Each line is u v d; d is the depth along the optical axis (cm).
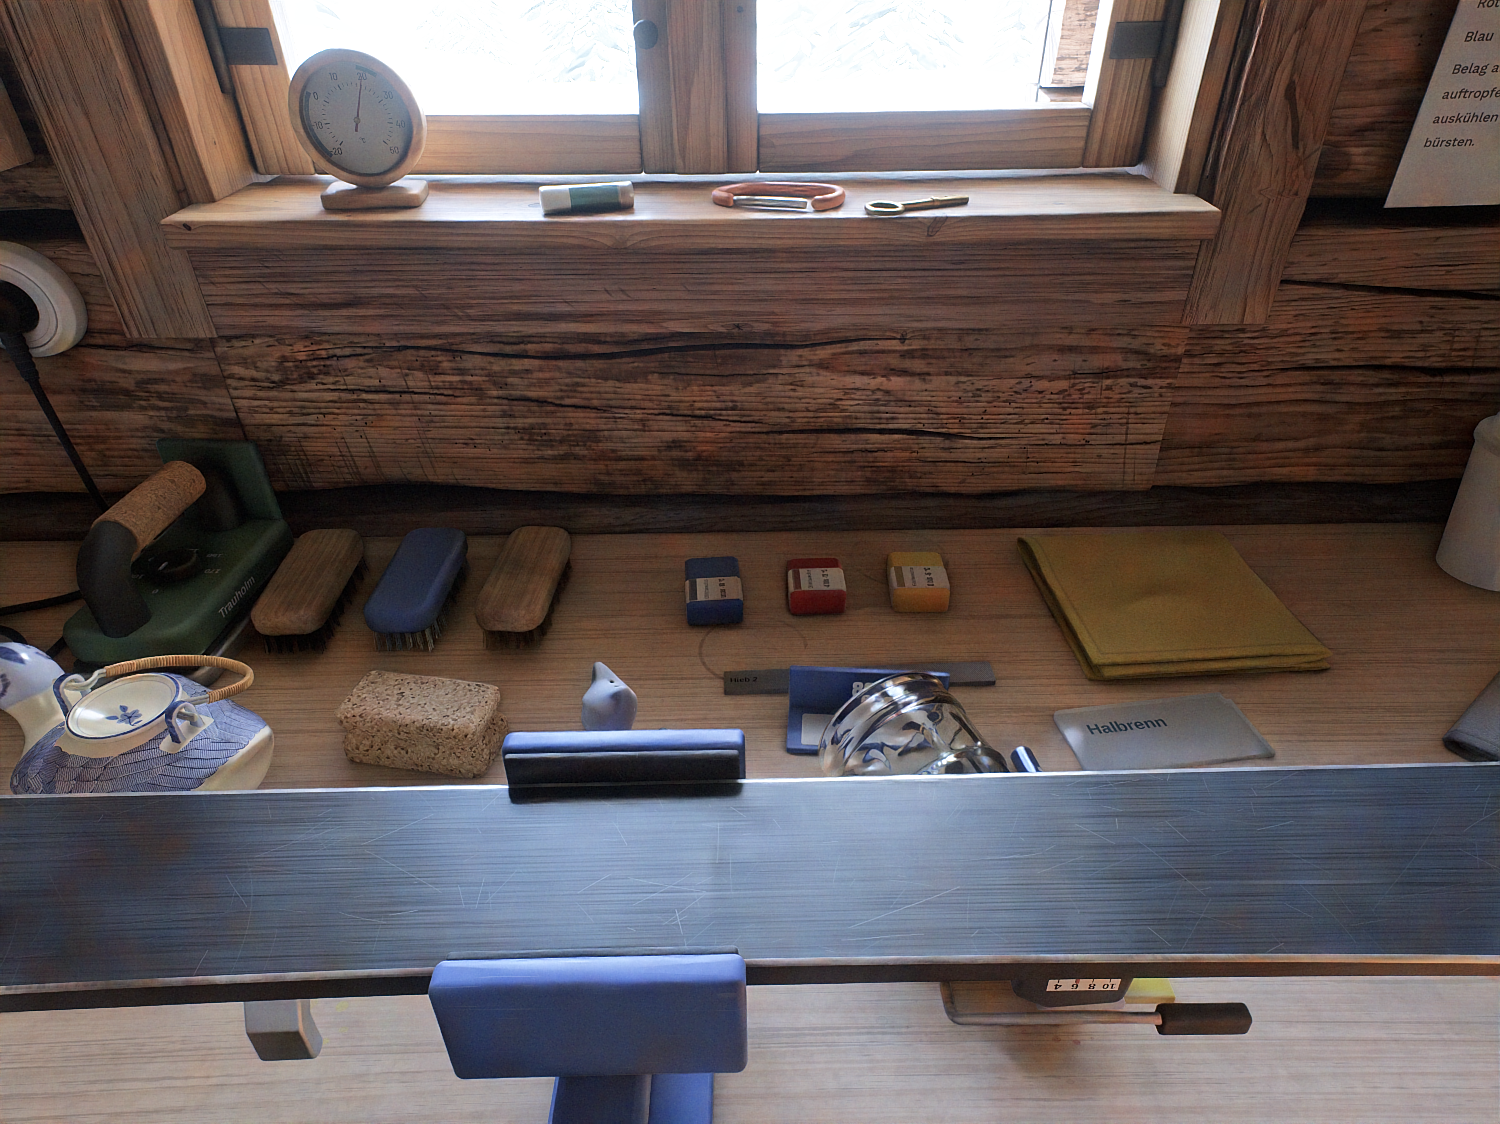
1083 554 80.5
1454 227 73.6
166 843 40.1
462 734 59.7
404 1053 47.2
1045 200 70.3
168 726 53.0
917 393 80.6
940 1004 49.0
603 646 73.3
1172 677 69.9
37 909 37.5
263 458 83.5
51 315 73.4
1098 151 76.1
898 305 74.2
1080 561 79.7
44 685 56.1
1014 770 62.4
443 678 64.2
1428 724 65.8
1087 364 79.5
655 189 74.2
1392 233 73.5
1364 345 78.8
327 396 80.1
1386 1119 44.6
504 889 37.8
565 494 89.0
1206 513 88.9
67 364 78.0
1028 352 78.9
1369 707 67.2
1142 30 71.3
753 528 88.5
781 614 76.5
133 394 79.5
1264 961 35.1
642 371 79.4
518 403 80.7
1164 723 65.3
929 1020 48.3
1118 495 88.6
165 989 35.1
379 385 79.7
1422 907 36.7
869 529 88.6
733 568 78.2
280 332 74.8
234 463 76.6
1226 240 72.1
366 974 34.9
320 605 71.3
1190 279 73.4
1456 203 71.2
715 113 73.0
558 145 75.3
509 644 73.6
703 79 71.7
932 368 79.5
